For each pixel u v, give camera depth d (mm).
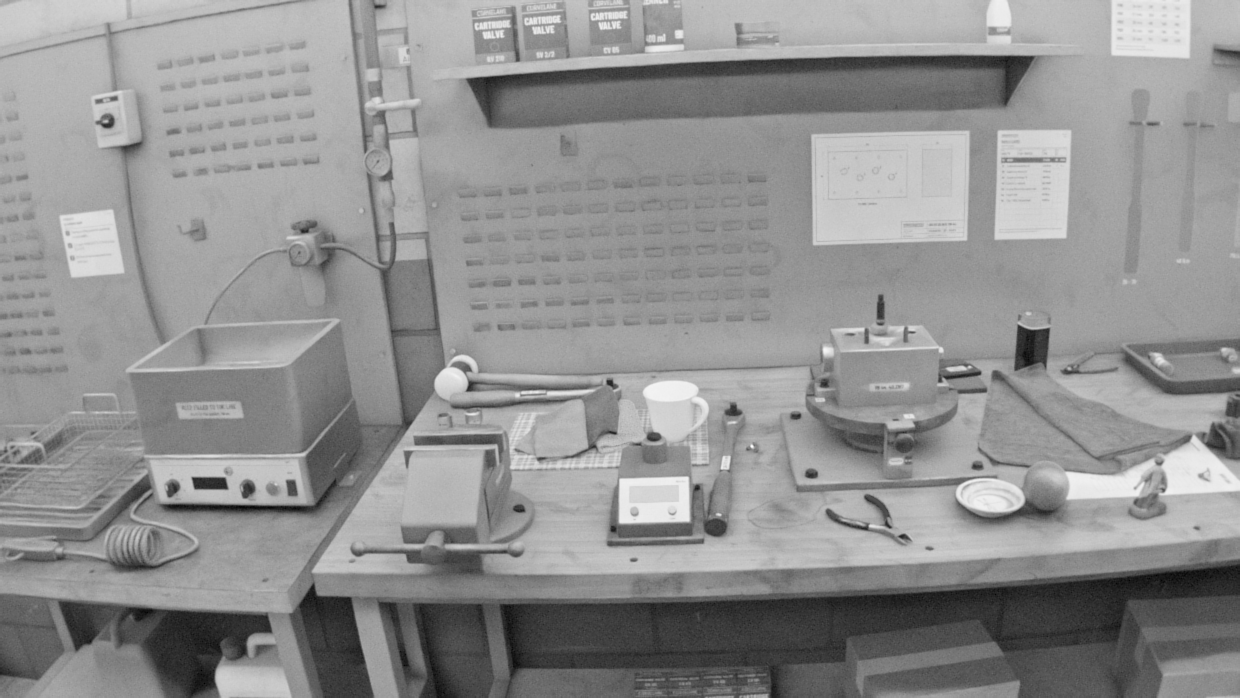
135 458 1756
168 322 1880
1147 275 1714
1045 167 1662
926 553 1145
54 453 1716
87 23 1696
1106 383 1628
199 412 1512
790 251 1750
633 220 1750
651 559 1184
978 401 1596
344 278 1823
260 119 1723
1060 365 1732
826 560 1151
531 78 1674
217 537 1490
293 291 1839
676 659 2094
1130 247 1698
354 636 2136
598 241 1767
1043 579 1172
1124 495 1230
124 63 1702
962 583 1135
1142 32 1563
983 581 1132
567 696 1989
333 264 1815
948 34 1598
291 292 1840
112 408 1959
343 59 1676
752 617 2043
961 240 1720
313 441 1567
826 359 1425
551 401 1731
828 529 1223
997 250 1721
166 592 1346
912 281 1752
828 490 1323
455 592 1184
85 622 2202
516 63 1495
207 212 1795
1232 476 1243
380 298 1832
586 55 1655
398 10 1665
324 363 1629
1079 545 1123
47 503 1613
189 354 1710
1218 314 1727
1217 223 1668
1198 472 1267
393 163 1761
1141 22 1557
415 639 2040
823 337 1800
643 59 1480
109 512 1544
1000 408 1548
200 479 1554
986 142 1656
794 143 1683
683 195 1728
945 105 1640
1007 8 1492
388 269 1765
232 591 1334
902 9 1590
